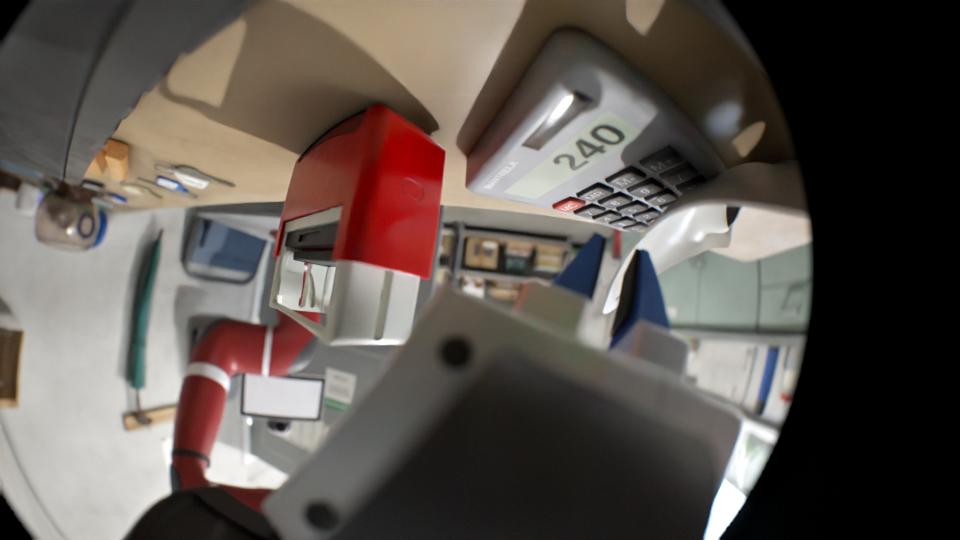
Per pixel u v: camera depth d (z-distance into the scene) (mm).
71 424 346
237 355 528
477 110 90
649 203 83
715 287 424
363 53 71
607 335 2155
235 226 695
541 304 52
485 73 69
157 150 152
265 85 90
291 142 142
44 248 332
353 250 84
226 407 1113
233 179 217
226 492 50
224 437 1079
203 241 899
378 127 87
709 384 519
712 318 421
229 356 514
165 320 811
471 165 119
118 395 576
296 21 56
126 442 555
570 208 116
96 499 297
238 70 79
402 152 92
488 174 107
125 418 572
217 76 81
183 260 879
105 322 563
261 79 86
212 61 71
